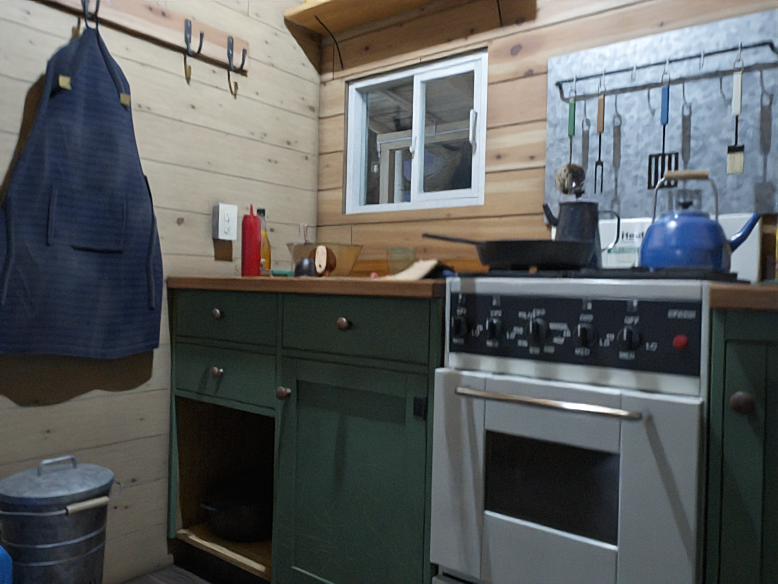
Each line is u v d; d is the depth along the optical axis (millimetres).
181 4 1912
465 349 1284
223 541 1851
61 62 1559
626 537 1041
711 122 1536
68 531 1394
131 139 1720
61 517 1384
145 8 1797
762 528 944
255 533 1845
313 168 2376
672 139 1592
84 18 1621
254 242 1732
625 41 1681
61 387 1656
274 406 1618
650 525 1017
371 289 1390
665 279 1066
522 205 1863
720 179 1522
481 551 1213
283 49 2242
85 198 1615
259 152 2167
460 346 1292
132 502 1824
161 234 1877
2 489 1390
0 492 1380
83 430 1705
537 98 1837
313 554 1533
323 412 1518
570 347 1146
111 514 1774
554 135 1789
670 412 1000
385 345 1392
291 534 1572
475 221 1962
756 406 945
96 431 1734
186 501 1942
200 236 1986
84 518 1420
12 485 1400
